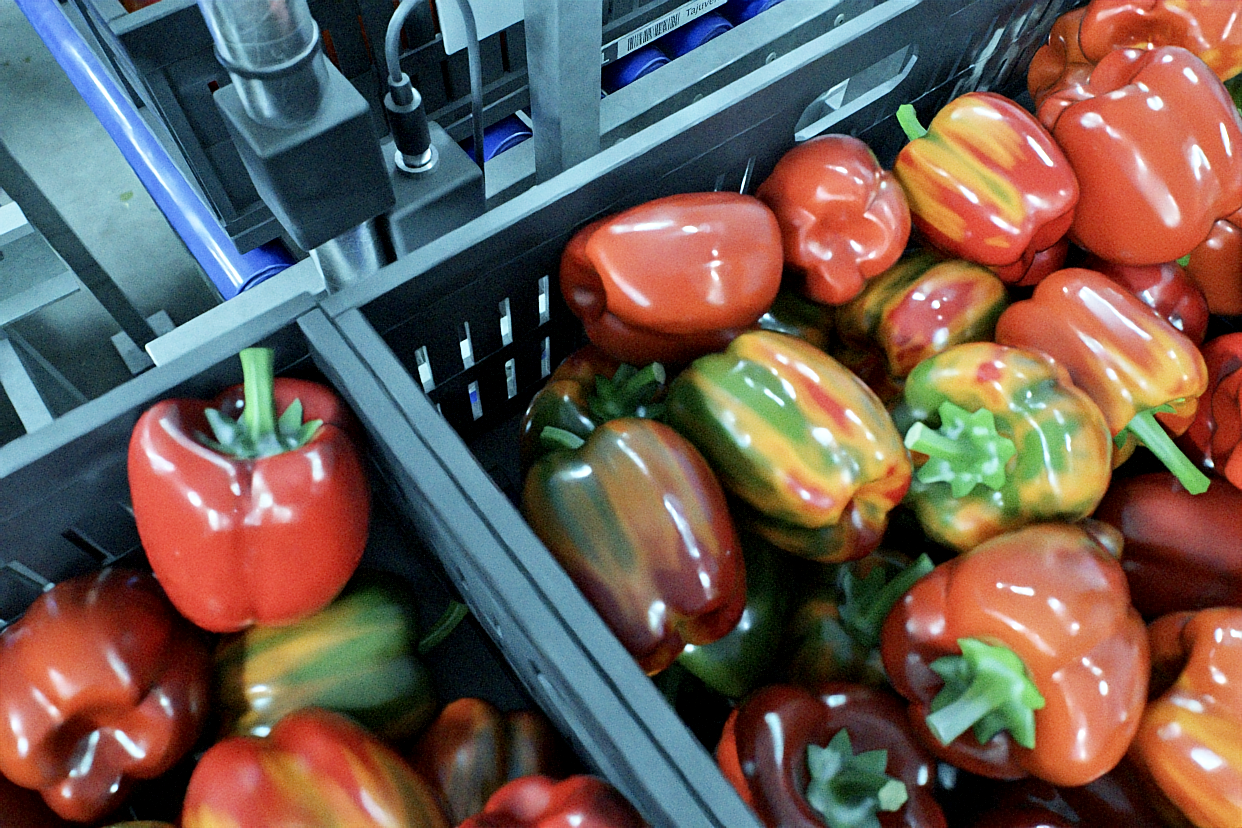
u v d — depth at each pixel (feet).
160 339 1.669
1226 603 1.251
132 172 5.607
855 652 1.093
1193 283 1.497
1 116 5.808
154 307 5.119
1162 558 1.270
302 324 1.027
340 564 1.005
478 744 1.061
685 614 0.945
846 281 1.334
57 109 5.852
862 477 1.027
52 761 0.933
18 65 6.040
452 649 1.337
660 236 1.133
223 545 0.916
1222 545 1.245
